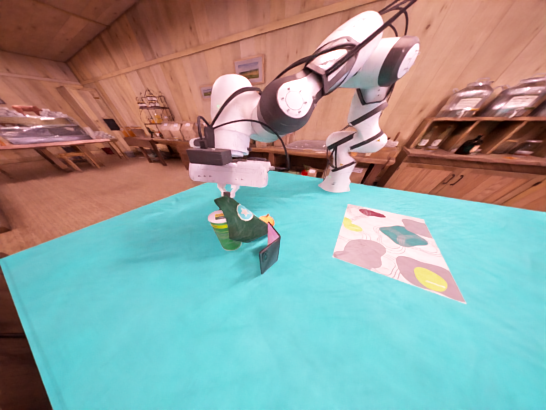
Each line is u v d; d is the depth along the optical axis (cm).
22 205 189.5
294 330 28.6
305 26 152.0
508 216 62.8
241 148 31.5
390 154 136.3
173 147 411.3
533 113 116.6
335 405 21.1
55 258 43.6
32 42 291.8
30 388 42.1
